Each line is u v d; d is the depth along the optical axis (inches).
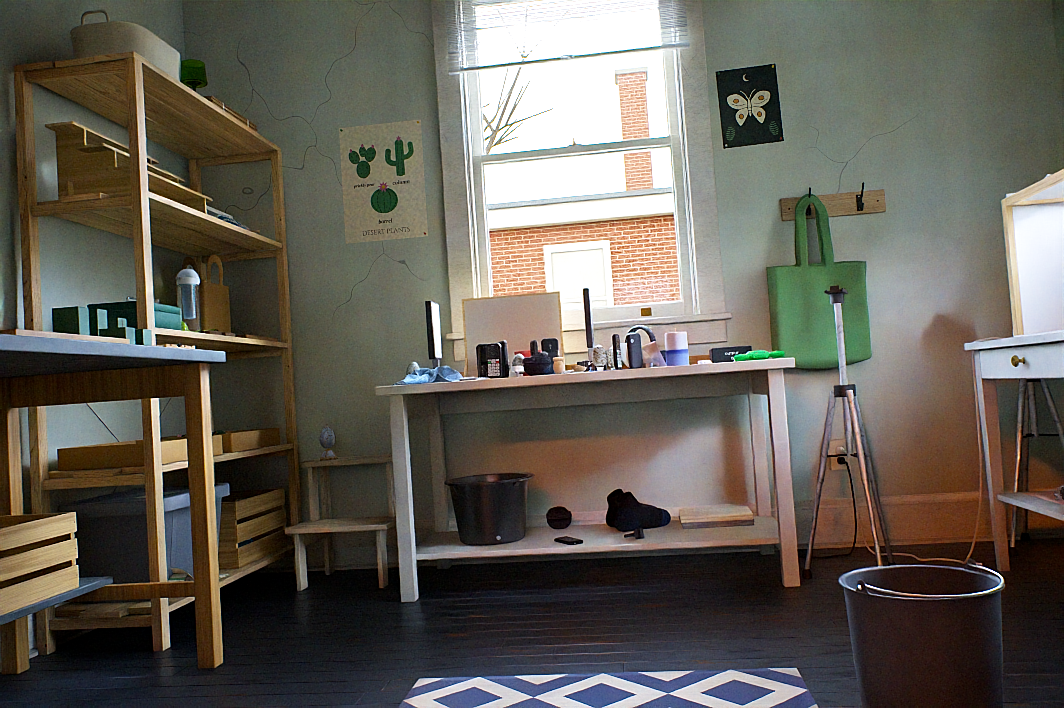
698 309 139.05
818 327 133.27
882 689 64.49
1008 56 134.94
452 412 139.98
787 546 111.79
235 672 91.09
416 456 144.05
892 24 137.24
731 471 137.77
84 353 72.75
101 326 87.39
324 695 81.95
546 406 138.16
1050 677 73.92
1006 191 134.25
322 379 146.49
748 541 114.51
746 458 137.56
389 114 146.74
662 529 126.47
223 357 97.13
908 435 134.71
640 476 139.47
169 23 147.14
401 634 101.48
